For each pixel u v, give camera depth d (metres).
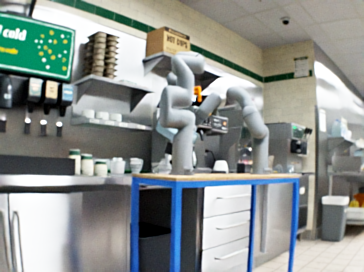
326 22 3.260
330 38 3.715
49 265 1.262
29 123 1.401
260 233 2.719
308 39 3.859
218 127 2.645
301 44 3.959
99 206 1.520
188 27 3.201
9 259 1.075
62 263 1.312
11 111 1.433
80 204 1.405
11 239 1.139
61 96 1.466
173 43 2.636
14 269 1.130
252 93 4.129
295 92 4.015
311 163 3.808
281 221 2.925
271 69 4.288
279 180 1.665
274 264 2.826
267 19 3.409
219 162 2.922
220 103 1.987
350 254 2.900
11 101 1.292
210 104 1.927
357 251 2.970
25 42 1.374
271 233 2.766
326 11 2.990
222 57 3.638
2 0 1.734
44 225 1.263
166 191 2.289
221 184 1.376
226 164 3.094
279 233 2.896
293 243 1.762
